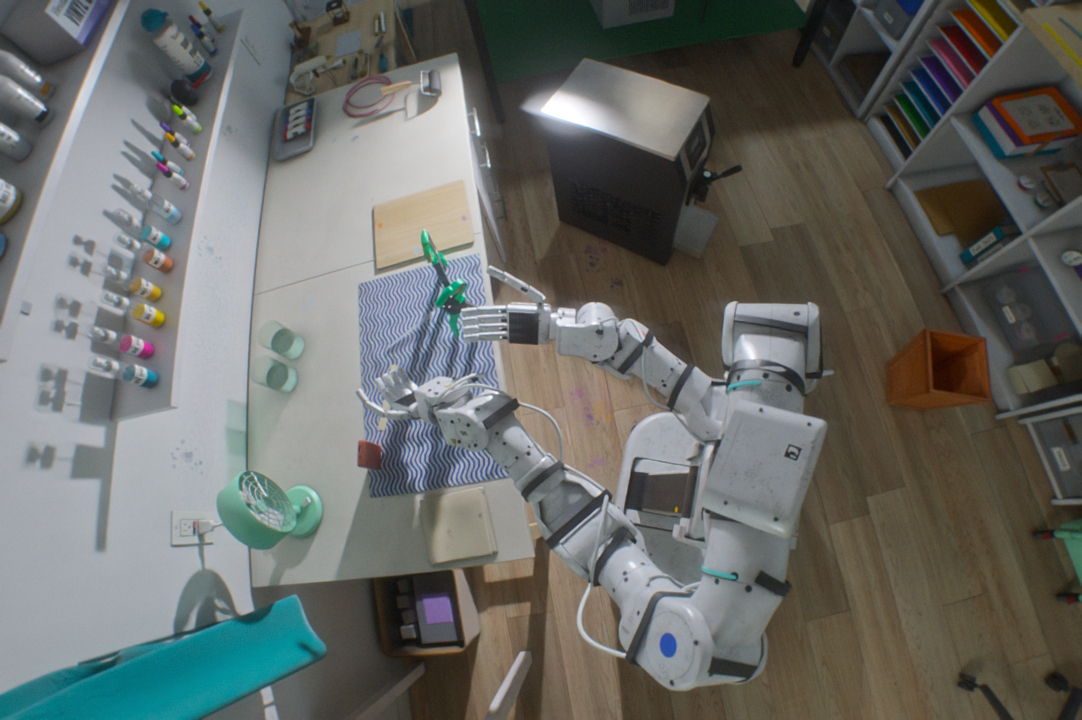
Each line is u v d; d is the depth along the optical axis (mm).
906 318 1744
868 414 1652
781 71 2237
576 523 732
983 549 1435
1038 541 1409
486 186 1760
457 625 1492
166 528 792
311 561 973
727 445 458
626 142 1375
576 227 2043
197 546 856
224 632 729
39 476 583
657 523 1286
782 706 1385
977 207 1732
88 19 646
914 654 1368
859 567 1490
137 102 878
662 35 2103
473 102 2416
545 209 2121
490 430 778
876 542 1507
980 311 1612
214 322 1055
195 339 980
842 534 1535
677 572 1248
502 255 1908
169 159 921
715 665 469
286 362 1140
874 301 1786
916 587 1436
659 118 1376
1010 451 1521
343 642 1278
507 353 1926
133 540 715
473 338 922
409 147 1312
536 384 1871
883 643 1397
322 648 875
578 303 1954
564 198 1875
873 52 2092
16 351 582
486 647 1581
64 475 621
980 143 1431
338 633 1267
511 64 2156
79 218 718
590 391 1834
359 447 951
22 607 518
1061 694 1246
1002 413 1559
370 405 912
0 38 598
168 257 821
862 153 2016
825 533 1546
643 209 1653
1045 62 1275
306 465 1046
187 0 1068
